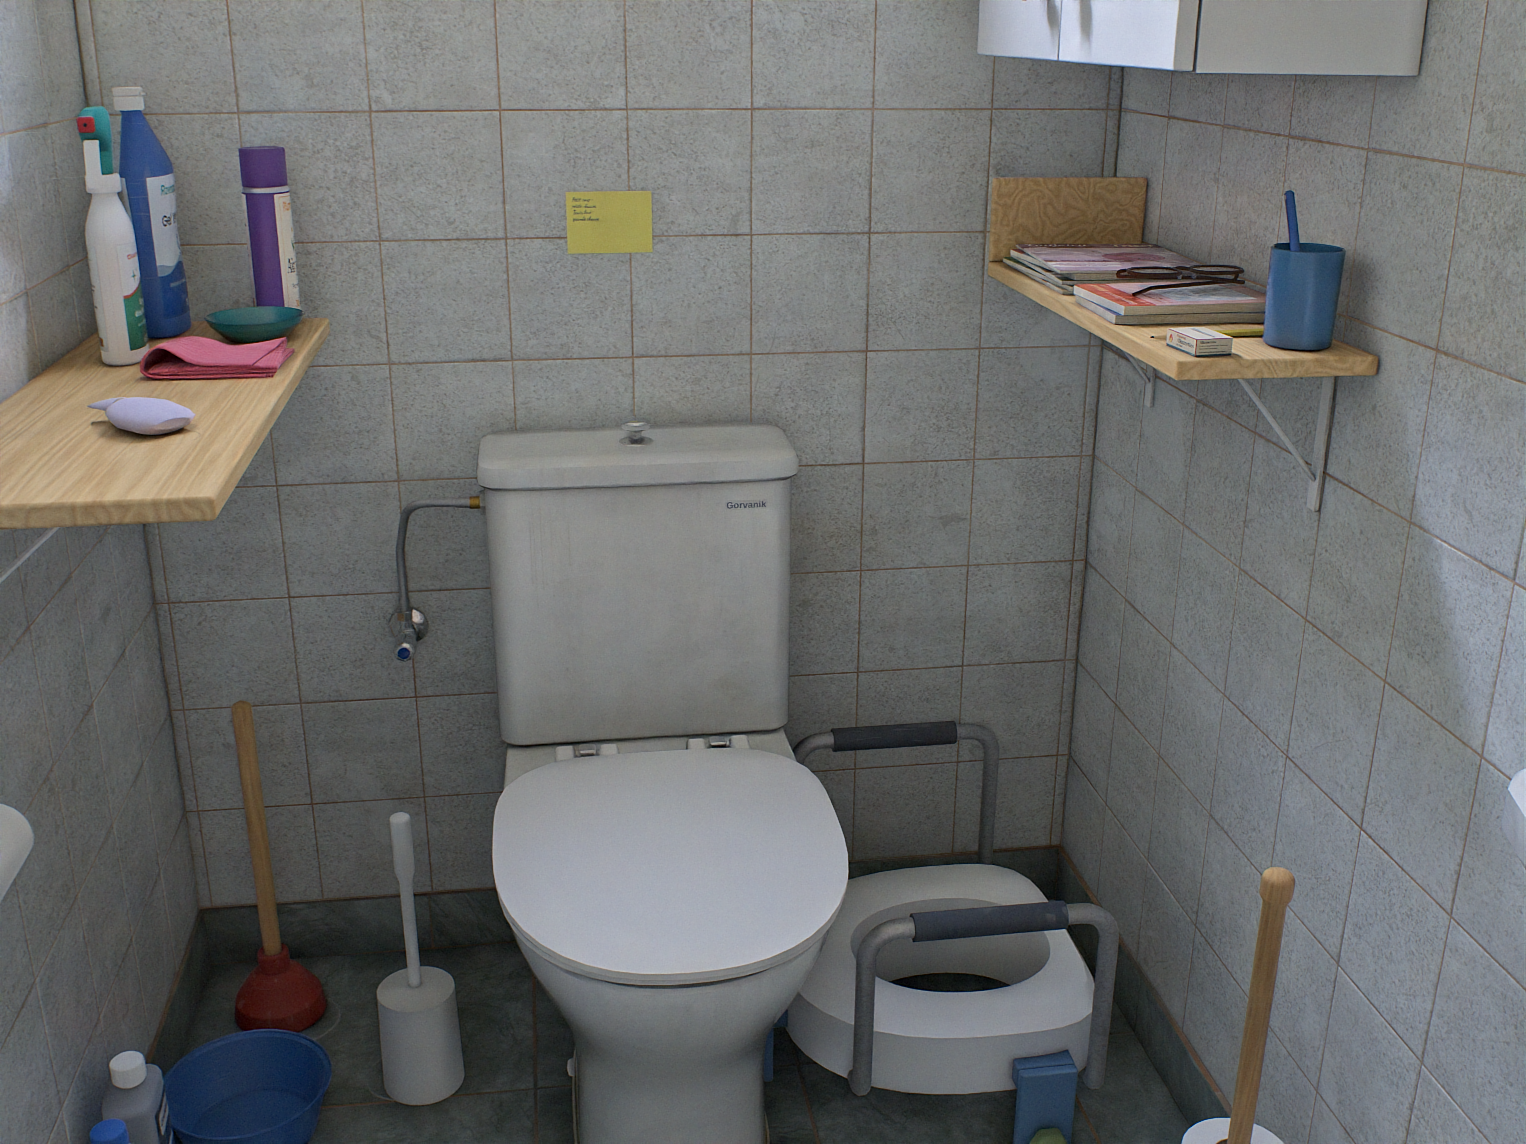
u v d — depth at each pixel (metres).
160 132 1.752
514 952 2.164
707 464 1.792
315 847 2.095
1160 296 1.507
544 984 1.507
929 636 2.127
